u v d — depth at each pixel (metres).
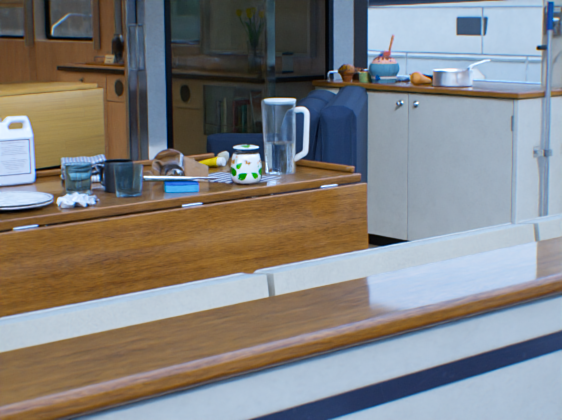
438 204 6.243
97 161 3.951
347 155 5.099
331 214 3.998
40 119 5.080
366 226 4.107
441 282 2.128
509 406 2.152
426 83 6.397
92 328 1.961
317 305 1.972
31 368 1.640
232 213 3.729
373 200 6.588
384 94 6.441
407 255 2.427
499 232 2.608
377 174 6.544
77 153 5.269
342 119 5.065
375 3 12.074
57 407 1.522
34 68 9.944
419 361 1.983
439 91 6.135
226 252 3.726
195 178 3.763
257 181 3.876
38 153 5.087
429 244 2.468
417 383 1.980
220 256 3.712
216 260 3.704
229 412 1.732
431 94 6.197
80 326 1.947
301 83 7.249
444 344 2.019
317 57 7.439
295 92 7.227
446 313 1.982
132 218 3.494
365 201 4.094
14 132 3.907
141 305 2.022
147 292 2.095
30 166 3.946
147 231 3.531
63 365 1.653
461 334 2.044
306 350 1.789
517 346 2.140
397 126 6.397
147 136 6.318
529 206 5.940
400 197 6.437
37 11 9.863
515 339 2.141
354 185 4.056
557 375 2.234
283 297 2.028
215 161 4.291
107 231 3.443
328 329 1.829
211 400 1.708
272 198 3.828
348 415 1.890
